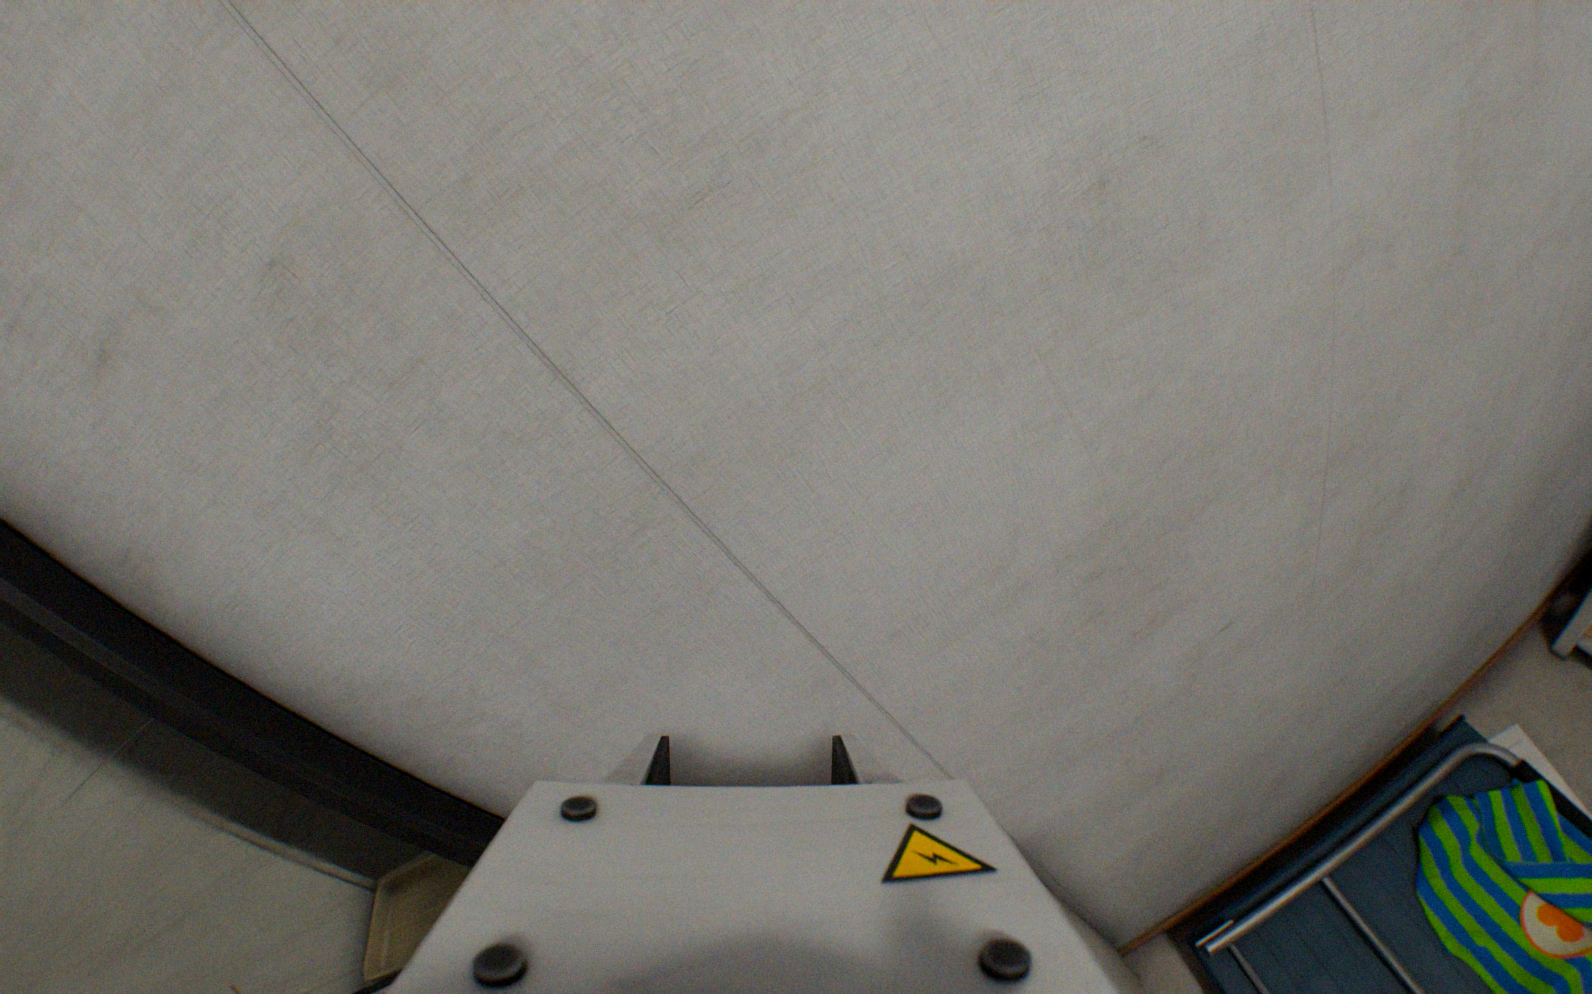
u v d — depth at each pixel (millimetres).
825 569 207
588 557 180
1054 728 317
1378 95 161
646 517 178
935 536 212
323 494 146
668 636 204
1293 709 456
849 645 231
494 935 65
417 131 111
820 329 161
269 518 145
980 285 166
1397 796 729
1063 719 315
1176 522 250
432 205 120
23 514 120
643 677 212
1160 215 168
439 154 115
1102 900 604
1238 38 141
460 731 204
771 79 125
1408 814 703
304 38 95
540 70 112
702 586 197
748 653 219
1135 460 221
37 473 117
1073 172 154
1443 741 729
